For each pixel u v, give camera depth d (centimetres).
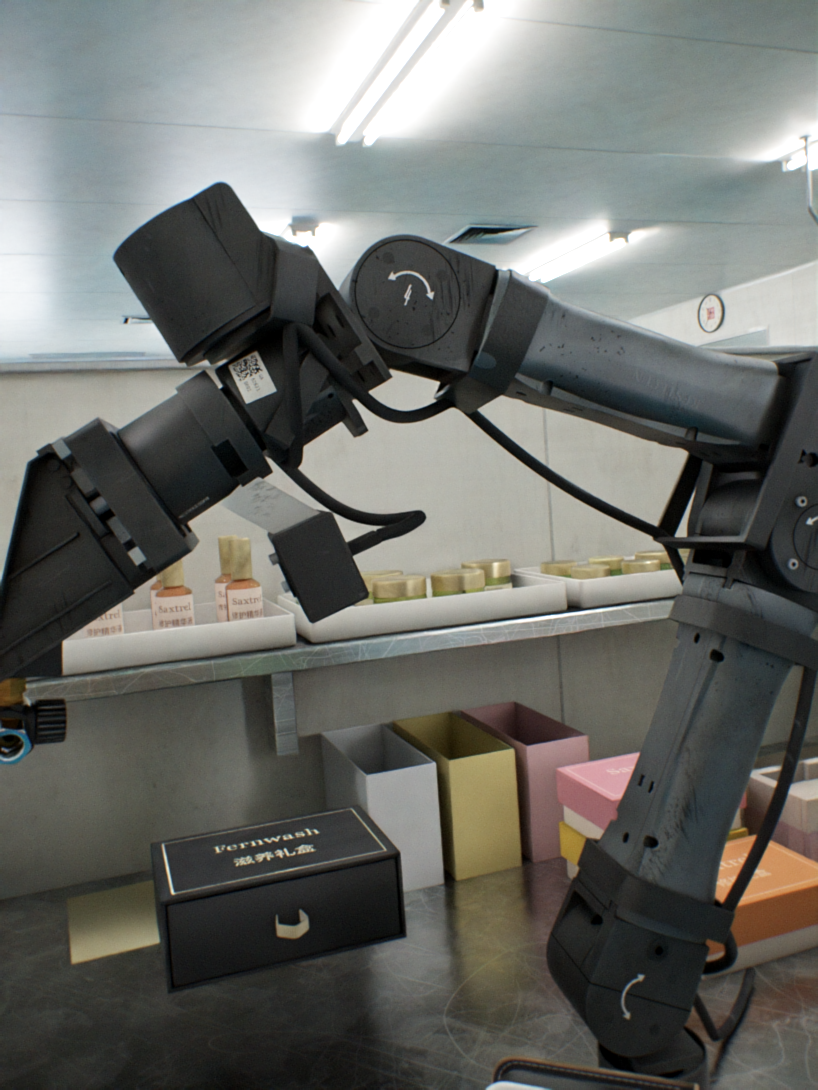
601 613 94.8
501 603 92.6
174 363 98.6
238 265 43.3
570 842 88.4
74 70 340.8
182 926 62.4
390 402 107.5
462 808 91.1
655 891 48.9
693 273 801.1
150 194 488.3
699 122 438.3
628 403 48.5
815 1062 60.5
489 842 92.2
